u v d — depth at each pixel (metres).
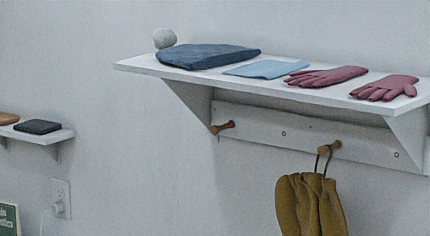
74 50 3.489
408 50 2.811
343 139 2.954
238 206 3.228
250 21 3.078
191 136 3.279
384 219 2.948
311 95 2.649
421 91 2.664
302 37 2.989
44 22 3.543
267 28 3.049
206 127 3.192
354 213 3.000
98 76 3.450
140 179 3.431
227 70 2.868
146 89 3.346
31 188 3.728
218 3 3.129
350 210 3.006
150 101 3.346
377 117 2.902
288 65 2.873
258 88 2.735
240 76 2.829
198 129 3.259
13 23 3.627
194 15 3.187
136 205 3.462
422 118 2.792
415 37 2.792
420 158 2.812
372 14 2.851
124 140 3.438
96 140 3.508
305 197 2.951
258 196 3.178
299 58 3.008
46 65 3.574
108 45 3.401
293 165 3.087
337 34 2.924
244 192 3.205
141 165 3.417
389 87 2.642
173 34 3.085
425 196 2.863
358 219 2.996
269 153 3.127
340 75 2.761
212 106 3.189
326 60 2.959
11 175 3.775
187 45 3.086
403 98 2.606
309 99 2.654
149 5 3.277
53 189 3.658
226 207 3.254
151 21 3.284
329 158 2.911
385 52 2.851
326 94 2.650
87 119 3.513
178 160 3.327
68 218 3.643
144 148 3.396
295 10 2.985
